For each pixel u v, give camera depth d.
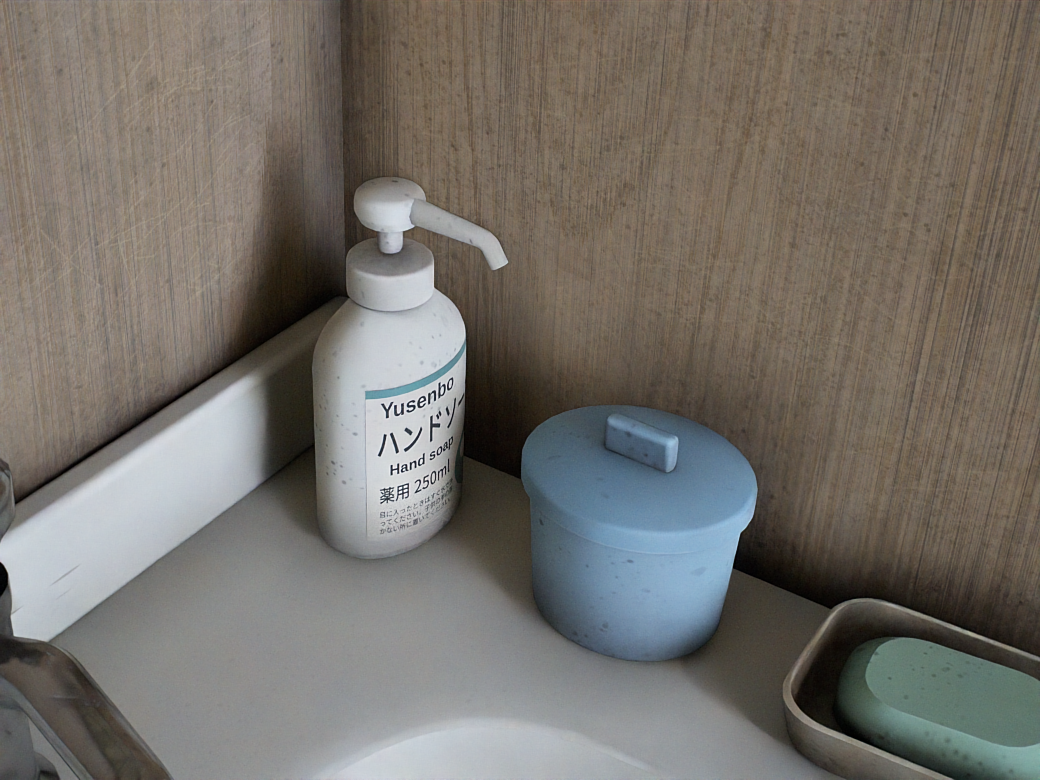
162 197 0.655
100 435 0.671
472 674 0.654
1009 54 0.559
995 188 0.583
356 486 0.685
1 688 0.508
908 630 0.659
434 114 0.709
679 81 0.635
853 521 0.683
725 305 0.670
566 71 0.661
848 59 0.592
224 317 0.714
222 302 0.710
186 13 0.631
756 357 0.673
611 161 0.669
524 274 0.721
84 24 0.589
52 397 0.639
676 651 0.660
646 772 0.621
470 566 0.709
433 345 0.671
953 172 0.589
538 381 0.745
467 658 0.662
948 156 0.588
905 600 0.687
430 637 0.671
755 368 0.676
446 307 0.687
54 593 0.649
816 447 0.677
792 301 0.651
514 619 0.682
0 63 0.562
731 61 0.618
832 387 0.659
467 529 0.730
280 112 0.700
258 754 0.615
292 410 0.748
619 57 0.645
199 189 0.672
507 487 0.757
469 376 0.768
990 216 0.589
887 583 0.688
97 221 0.628
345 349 0.660
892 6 0.574
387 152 0.733
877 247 0.620
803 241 0.636
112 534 0.668
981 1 0.556
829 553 0.698
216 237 0.692
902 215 0.608
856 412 0.658
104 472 0.655
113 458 0.662
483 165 0.706
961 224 0.597
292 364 0.736
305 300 0.762
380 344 0.660
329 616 0.679
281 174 0.715
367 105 0.727
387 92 0.718
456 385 0.692
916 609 0.686
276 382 0.730
